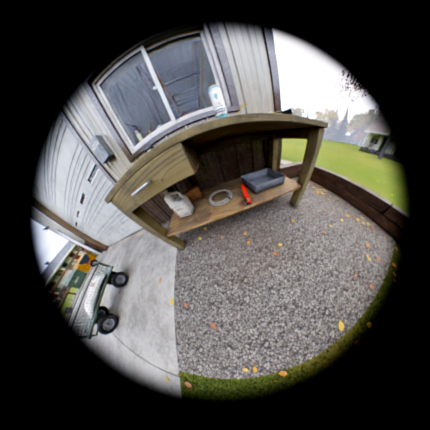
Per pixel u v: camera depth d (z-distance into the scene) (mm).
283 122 211
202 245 798
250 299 368
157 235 565
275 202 896
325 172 643
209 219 606
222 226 900
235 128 282
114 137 288
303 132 311
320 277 265
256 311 300
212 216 619
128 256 962
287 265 435
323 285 222
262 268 494
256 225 775
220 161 812
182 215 699
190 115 464
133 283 574
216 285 496
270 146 703
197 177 902
